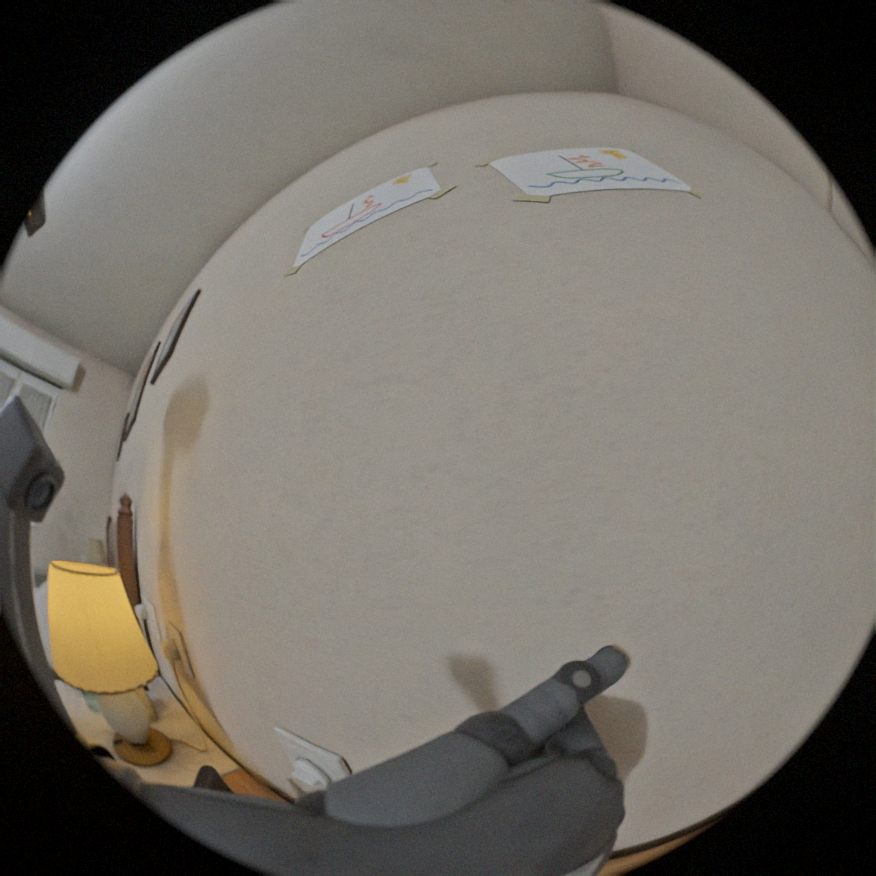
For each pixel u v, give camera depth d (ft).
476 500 0.400
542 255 0.477
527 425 0.403
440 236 0.604
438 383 0.476
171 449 0.986
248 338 0.846
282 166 2.174
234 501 0.619
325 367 0.599
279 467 0.572
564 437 0.378
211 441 0.762
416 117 1.872
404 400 0.491
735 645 0.165
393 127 1.897
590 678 0.178
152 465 1.160
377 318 0.581
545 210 0.515
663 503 0.299
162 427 1.190
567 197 0.507
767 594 0.164
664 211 0.391
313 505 0.506
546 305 0.443
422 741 0.295
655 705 0.191
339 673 0.389
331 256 0.785
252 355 0.784
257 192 2.427
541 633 0.311
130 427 2.280
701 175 0.349
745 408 0.264
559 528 0.348
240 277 1.262
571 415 0.382
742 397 0.269
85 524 2.456
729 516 0.245
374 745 0.313
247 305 0.983
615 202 0.451
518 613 0.332
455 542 0.394
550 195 0.524
